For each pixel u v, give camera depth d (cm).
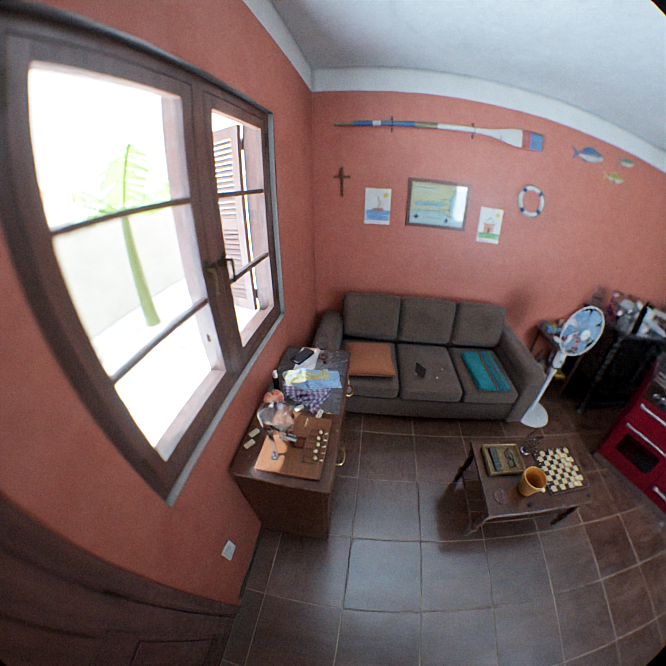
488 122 146.2
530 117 134.3
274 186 120.7
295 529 119.1
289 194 142.3
